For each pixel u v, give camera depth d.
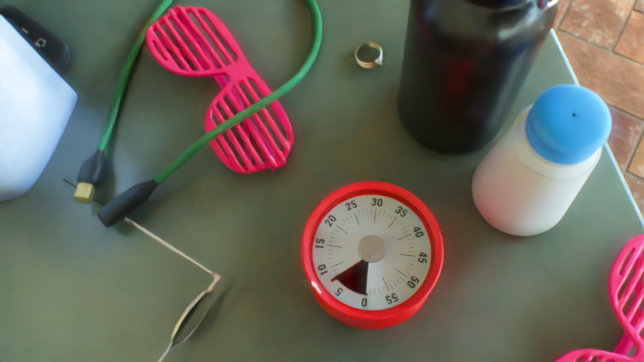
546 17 0.295
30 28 0.447
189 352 0.376
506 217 0.373
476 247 0.390
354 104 0.428
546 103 0.302
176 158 0.421
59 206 0.413
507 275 0.383
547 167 0.317
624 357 0.348
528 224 0.372
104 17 0.463
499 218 0.379
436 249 0.347
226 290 0.388
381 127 0.421
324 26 0.451
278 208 0.405
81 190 0.396
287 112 0.429
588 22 1.537
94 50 0.454
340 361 0.370
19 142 0.392
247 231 0.401
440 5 0.295
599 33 1.525
